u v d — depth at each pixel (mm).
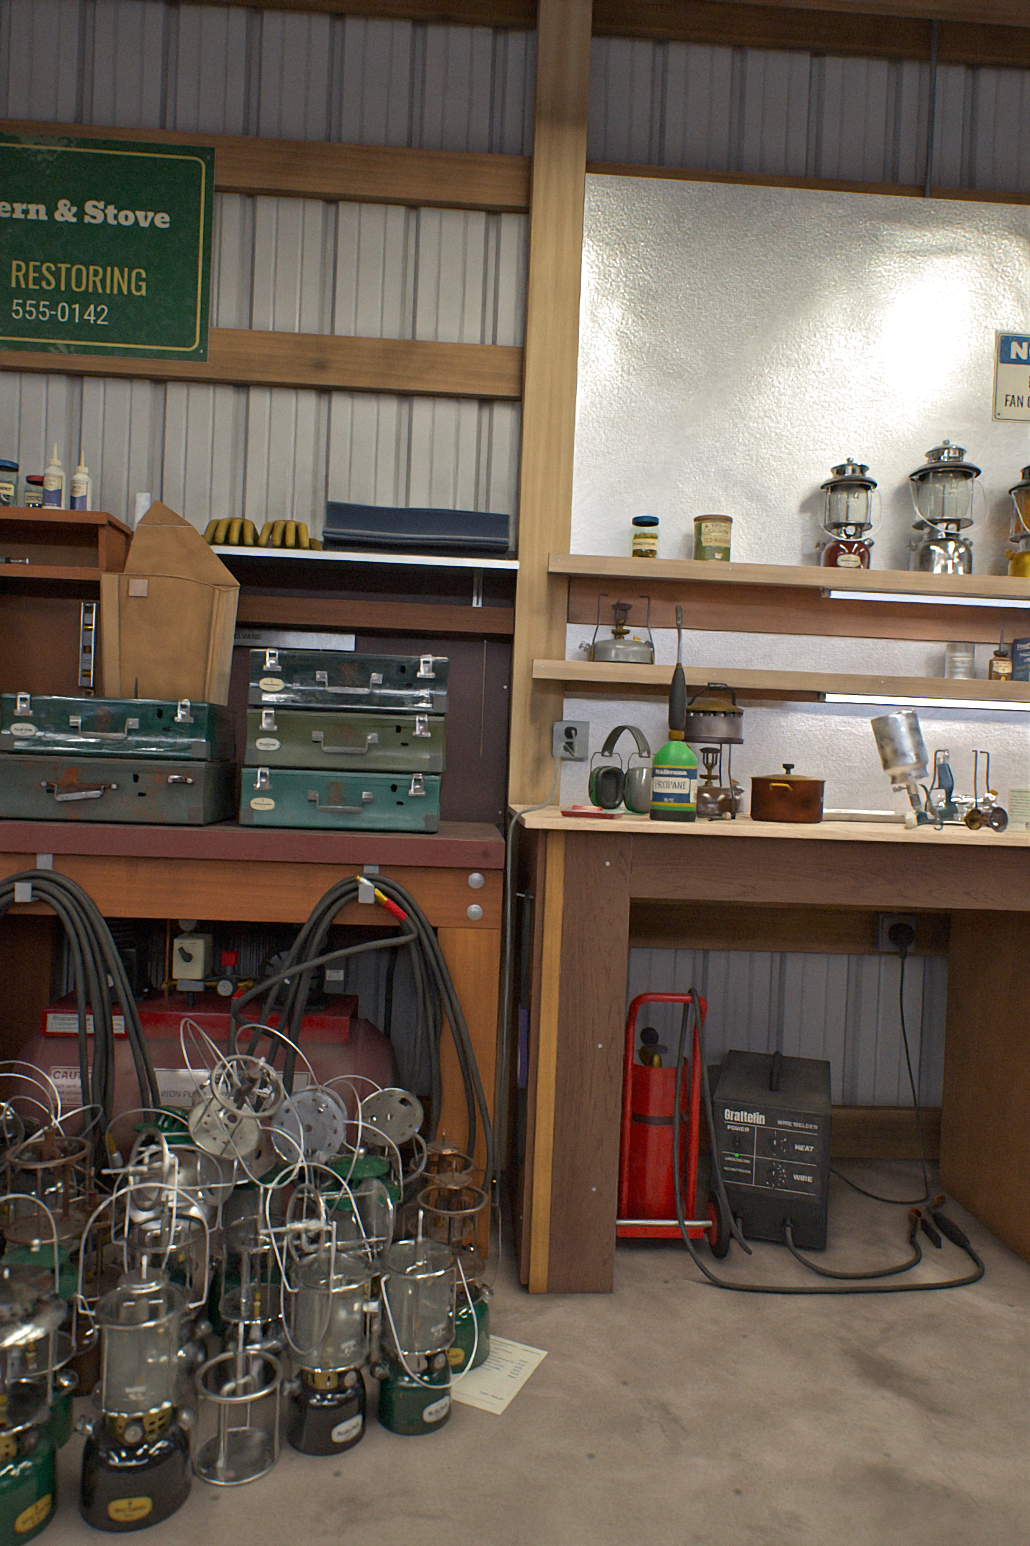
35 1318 1432
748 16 2898
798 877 2155
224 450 2874
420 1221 1725
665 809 2184
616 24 2878
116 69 2843
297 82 2870
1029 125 2987
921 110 2970
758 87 2941
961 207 2827
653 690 2787
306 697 2319
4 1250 2007
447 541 2691
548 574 2751
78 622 2801
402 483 2922
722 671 2620
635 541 2674
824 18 2910
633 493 2789
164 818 2266
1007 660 2751
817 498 2725
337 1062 2393
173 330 2822
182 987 2434
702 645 2806
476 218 2903
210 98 2857
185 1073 2355
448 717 2860
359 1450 1629
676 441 2793
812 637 2822
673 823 2111
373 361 2856
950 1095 2741
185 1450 1503
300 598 2744
